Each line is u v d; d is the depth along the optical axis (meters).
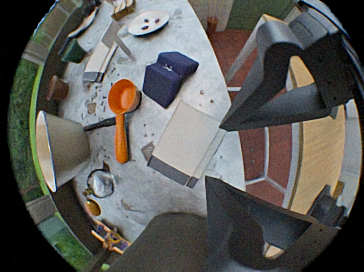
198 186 0.195
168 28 0.199
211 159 0.195
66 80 0.212
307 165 0.165
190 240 0.116
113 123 0.186
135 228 0.200
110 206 0.202
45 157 0.110
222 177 0.194
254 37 0.275
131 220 0.200
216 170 0.194
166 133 0.184
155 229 0.140
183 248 0.097
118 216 0.201
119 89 0.183
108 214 0.203
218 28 1.029
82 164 0.170
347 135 0.534
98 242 0.172
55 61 0.161
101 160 0.203
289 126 1.053
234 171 0.193
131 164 0.200
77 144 0.158
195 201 0.195
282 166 1.053
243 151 1.075
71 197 0.189
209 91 0.195
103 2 0.218
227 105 0.194
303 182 0.165
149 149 0.198
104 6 0.215
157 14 0.189
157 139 0.198
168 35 0.199
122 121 0.172
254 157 1.070
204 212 0.194
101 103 0.203
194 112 0.182
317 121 0.165
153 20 0.195
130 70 0.201
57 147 0.099
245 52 0.378
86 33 0.213
